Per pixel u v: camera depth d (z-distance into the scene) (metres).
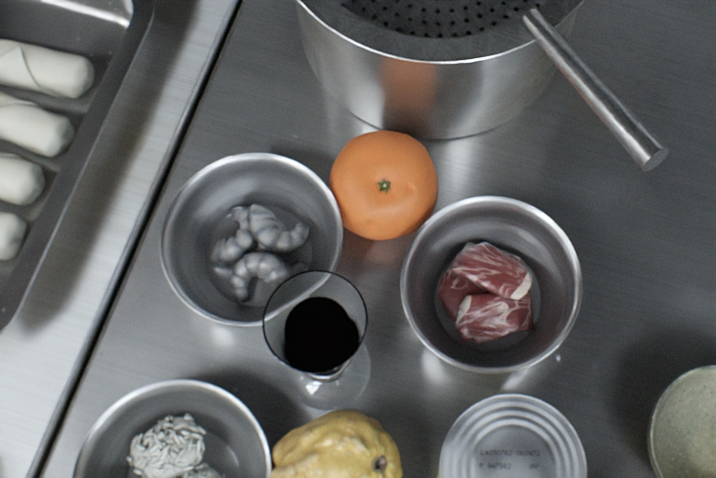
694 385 0.716
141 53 0.826
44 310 0.748
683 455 0.716
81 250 0.765
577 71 0.659
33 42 0.821
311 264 0.765
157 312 0.751
